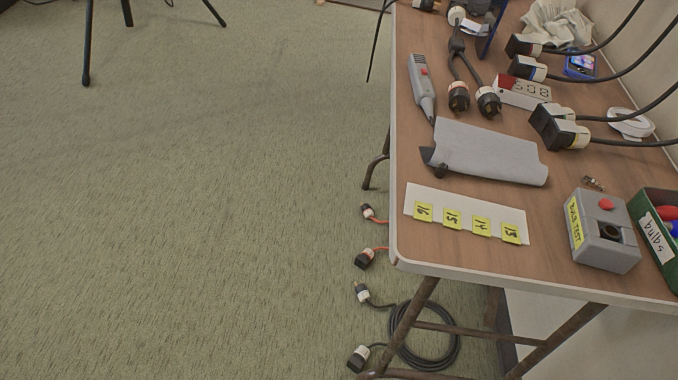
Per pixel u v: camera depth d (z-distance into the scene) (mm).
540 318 1167
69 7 2375
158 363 1195
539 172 687
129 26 2230
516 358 1250
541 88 855
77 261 1365
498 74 868
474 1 1080
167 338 1245
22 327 1207
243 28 2487
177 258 1424
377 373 1057
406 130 749
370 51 2517
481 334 885
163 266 1397
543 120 784
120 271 1364
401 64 897
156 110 1903
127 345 1215
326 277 1457
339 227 1609
